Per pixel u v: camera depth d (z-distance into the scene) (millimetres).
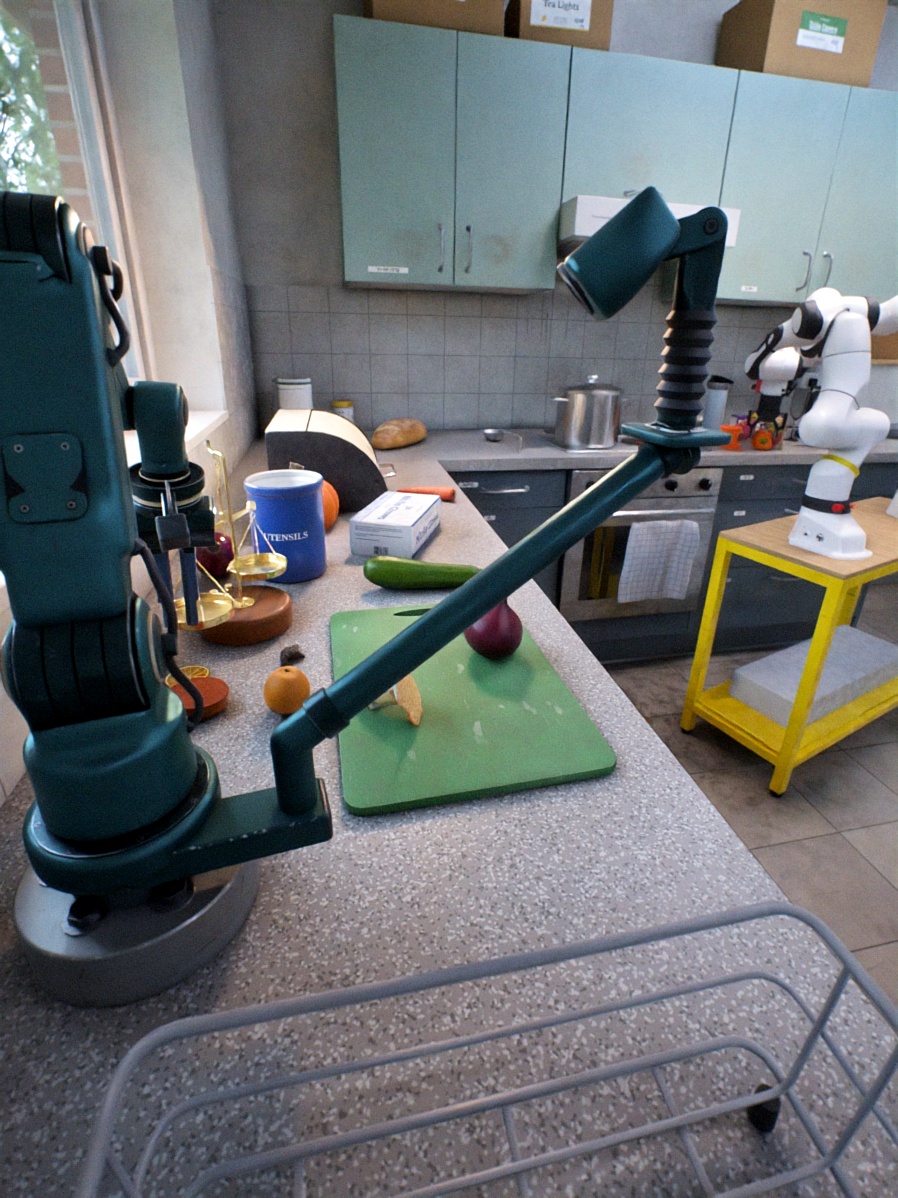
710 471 2090
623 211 347
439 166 1810
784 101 1946
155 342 1511
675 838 475
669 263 2355
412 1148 288
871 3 1919
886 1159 286
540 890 427
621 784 532
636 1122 299
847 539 1554
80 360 305
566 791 523
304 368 2247
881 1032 341
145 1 1262
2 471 292
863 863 1518
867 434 1527
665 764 558
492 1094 309
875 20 1943
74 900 360
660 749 579
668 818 495
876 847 1568
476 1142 291
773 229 2100
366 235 1840
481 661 709
